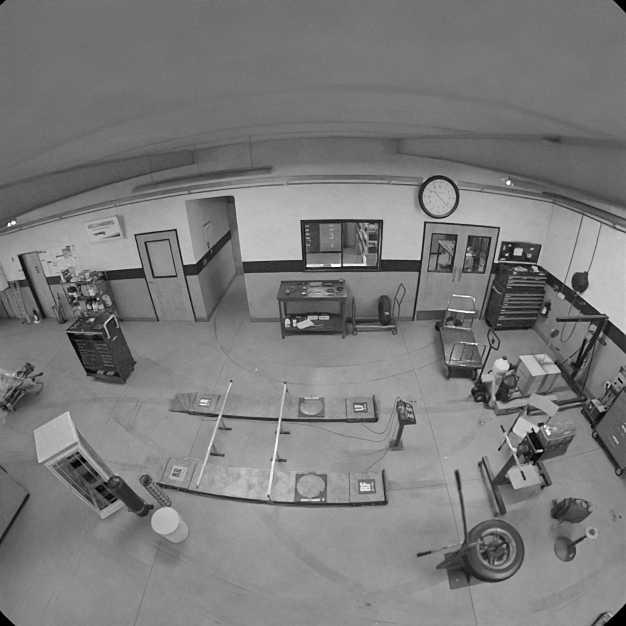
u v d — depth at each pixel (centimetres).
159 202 496.5
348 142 436.1
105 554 208.5
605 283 331.4
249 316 638.2
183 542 238.2
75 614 145.0
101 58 26.4
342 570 217.7
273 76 55.4
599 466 251.7
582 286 373.4
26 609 131.4
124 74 35.3
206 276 616.5
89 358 431.8
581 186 94.6
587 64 23.5
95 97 42.2
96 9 15.5
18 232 524.6
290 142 440.7
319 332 578.2
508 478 264.7
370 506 279.3
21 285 606.0
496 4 17.6
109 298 593.6
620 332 299.6
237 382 464.6
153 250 551.7
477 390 393.0
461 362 434.9
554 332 334.5
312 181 473.1
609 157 74.5
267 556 232.4
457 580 189.6
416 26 27.0
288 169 464.3
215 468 319.7
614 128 50.7
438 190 453.2
